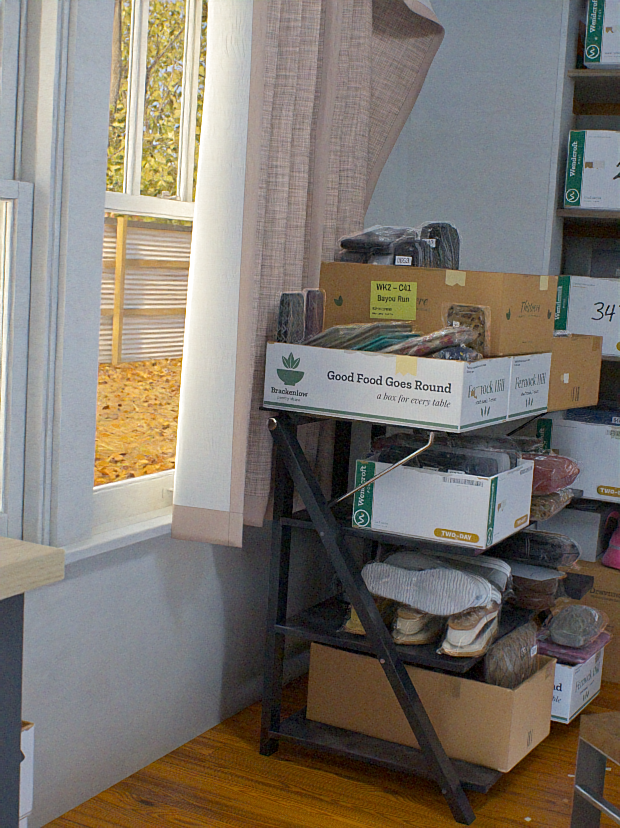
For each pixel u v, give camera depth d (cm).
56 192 224.4
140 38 259.1
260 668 317.9
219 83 251.5
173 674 279.6
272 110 266.1
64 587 239.5
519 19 347.9
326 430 303.0
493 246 357.2
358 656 280.6
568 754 294.5
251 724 302.1
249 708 312.8
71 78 222.3
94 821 244.8
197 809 253.3
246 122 249.8
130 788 261.2
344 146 295.4
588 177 335.8
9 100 224.3
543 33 345.0
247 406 255.8
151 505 272.6
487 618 271.4
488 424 258.7
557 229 354.2
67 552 231.0
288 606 328.5
